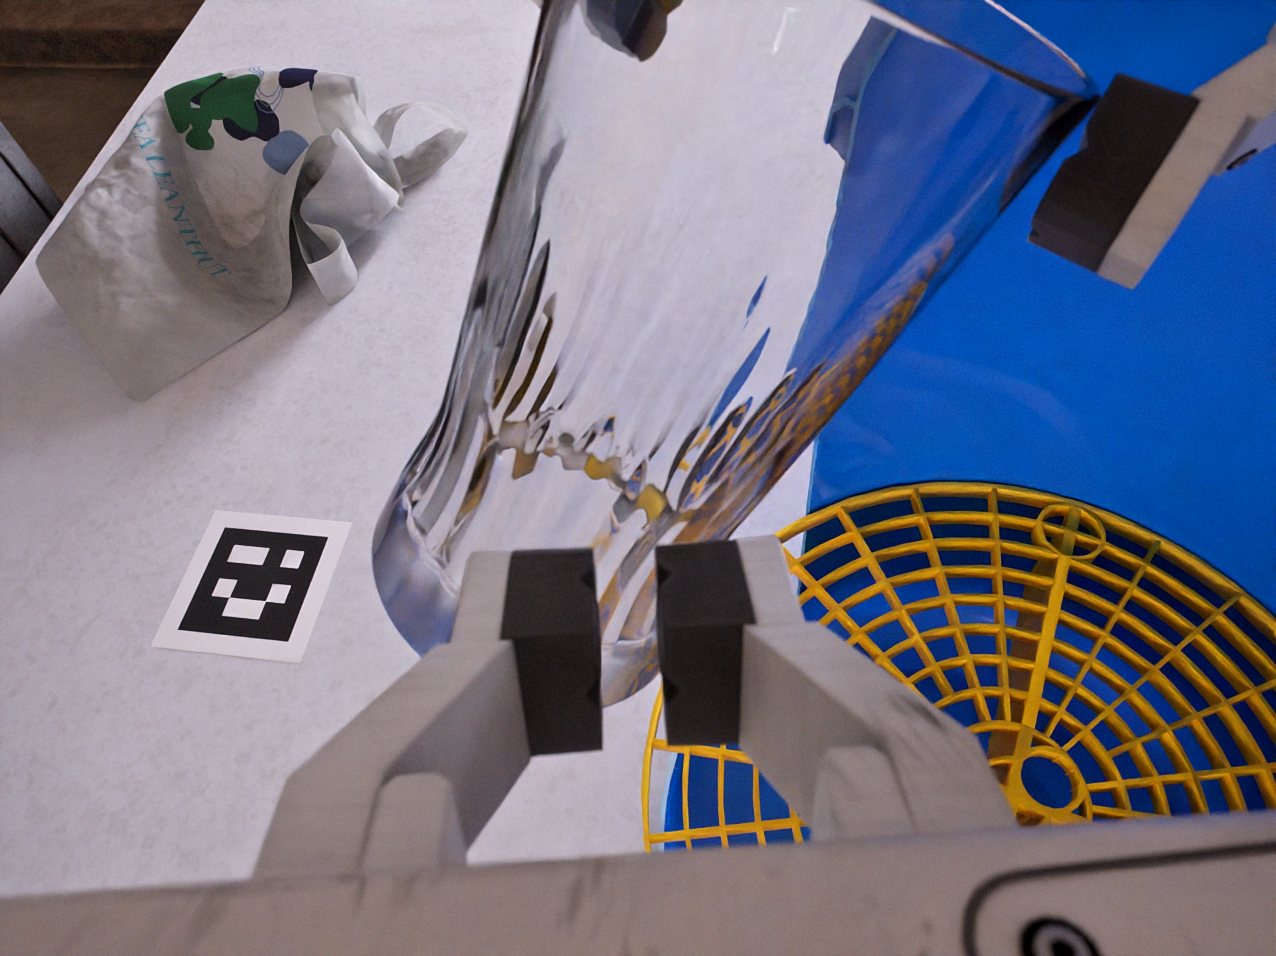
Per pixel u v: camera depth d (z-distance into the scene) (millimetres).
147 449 562
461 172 702
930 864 56
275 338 610
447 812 69
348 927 53
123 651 483
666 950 51
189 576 507
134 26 2310
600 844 411
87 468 556
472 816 87
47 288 654
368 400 573
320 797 70
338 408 571
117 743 454
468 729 83
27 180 787
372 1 861
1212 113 96
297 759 443
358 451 550
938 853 57
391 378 583
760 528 502
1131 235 99
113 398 588
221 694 465
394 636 478
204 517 530
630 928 52
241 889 56
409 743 75
